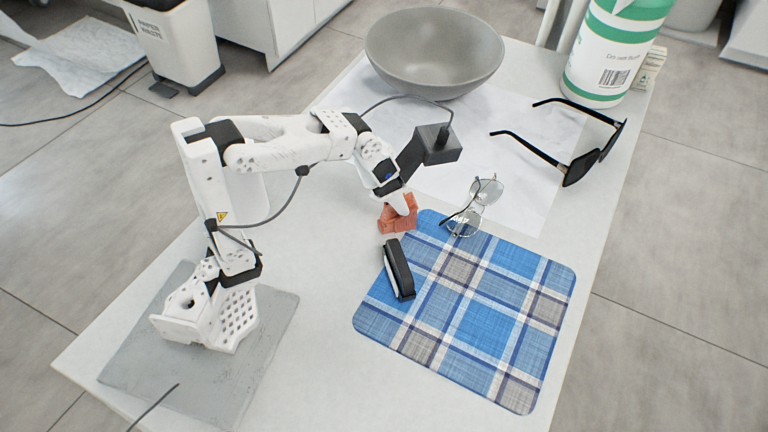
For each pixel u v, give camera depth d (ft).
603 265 5.678
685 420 4.638
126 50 7.855
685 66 8.159
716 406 4.730
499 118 2.724
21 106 7.025
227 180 1.966
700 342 5.129
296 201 2.310
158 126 6.873
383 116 2.703
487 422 1.722
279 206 2.288
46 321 5.040
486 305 1.997
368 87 2.856
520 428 1.713
